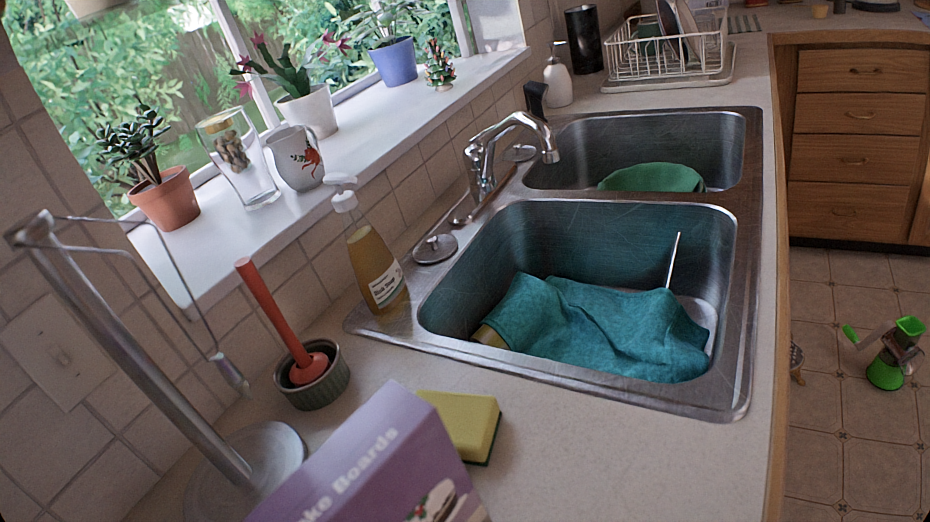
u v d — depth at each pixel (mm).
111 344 353
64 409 423
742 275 548
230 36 988
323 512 255
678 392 443
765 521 326
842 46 1295
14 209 379
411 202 890
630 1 2044
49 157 402
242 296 604
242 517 435
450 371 551
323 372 557
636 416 438
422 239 827
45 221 302
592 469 406
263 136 1083
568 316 790
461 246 775
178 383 535
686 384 448
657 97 1118
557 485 402
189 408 416
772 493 341
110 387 467
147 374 379
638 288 839
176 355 532
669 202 723
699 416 415
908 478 987
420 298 684
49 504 406
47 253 307
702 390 437
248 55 1025
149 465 506
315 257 704
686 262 761
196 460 531
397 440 285
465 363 555
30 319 394
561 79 1189
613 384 473
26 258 392
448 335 735
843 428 1174
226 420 577
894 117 1306
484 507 375
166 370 522
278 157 706
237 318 600
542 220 864
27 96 377
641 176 1028
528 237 894
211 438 435
